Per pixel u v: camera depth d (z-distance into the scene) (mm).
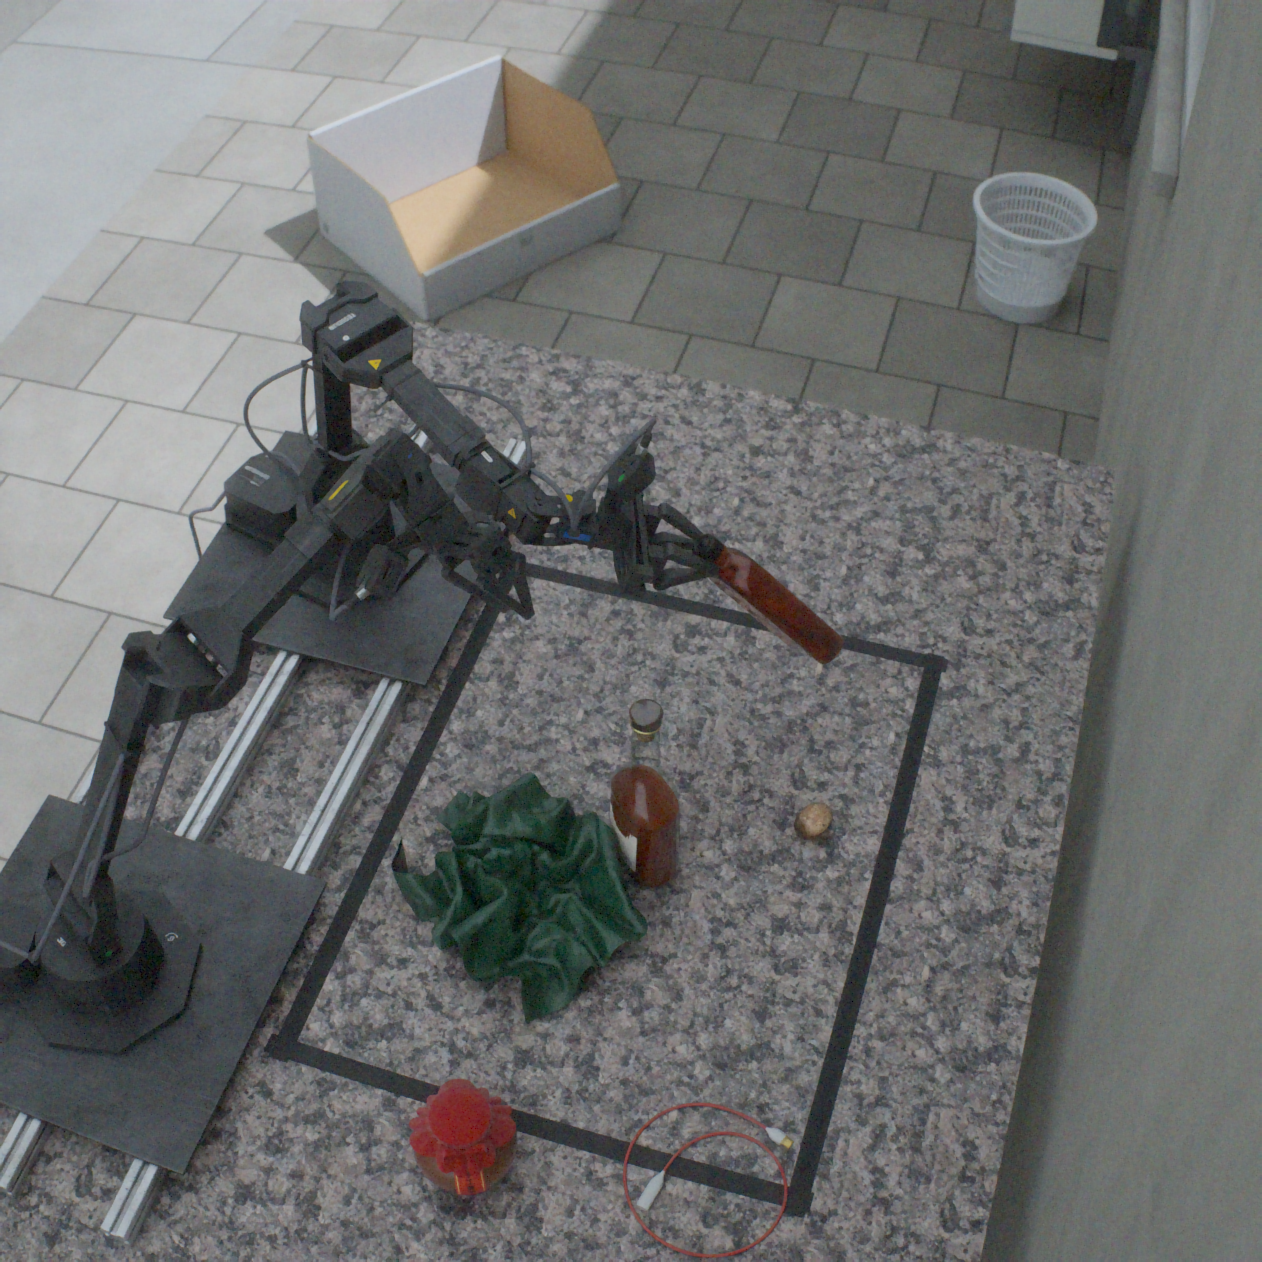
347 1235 1571
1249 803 1074
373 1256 1556
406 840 1897
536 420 2391
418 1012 1745
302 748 1989
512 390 2438
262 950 1755
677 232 4091
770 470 2315
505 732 2004
